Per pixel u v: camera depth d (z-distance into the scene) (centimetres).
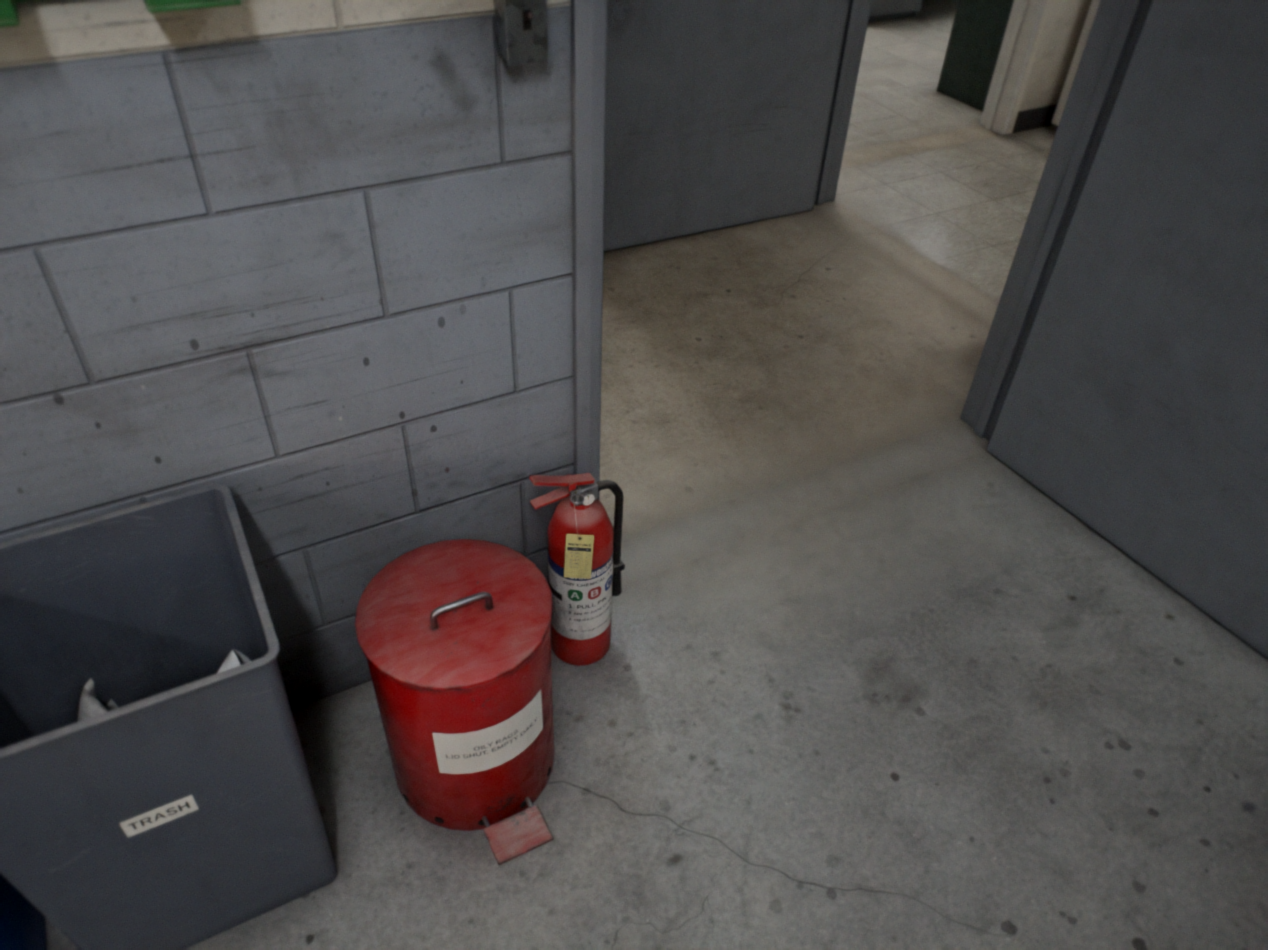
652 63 293.9
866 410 262.4
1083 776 175.4
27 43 99.5
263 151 117.4
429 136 126.3
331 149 121.2
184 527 139.6
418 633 140.8
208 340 128.8
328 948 148.1
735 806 168.7
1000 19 427.9
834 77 327.6
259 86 112.7
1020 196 377.1
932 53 522.6
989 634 201.2
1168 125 180.9
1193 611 207.9
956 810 169.3
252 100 113.2
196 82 109.2
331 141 120.6
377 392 147.0
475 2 118.7
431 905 153.7
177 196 115.7
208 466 140.6
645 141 309.8
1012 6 405.2
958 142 420.5
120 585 140.1
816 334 292.5
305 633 171.0
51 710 147.1
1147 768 177.1
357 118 120.4
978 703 187.4
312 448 147.5
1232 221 176.1
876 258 332.6
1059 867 161.6
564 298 153.4
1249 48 164.5
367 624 142.9
